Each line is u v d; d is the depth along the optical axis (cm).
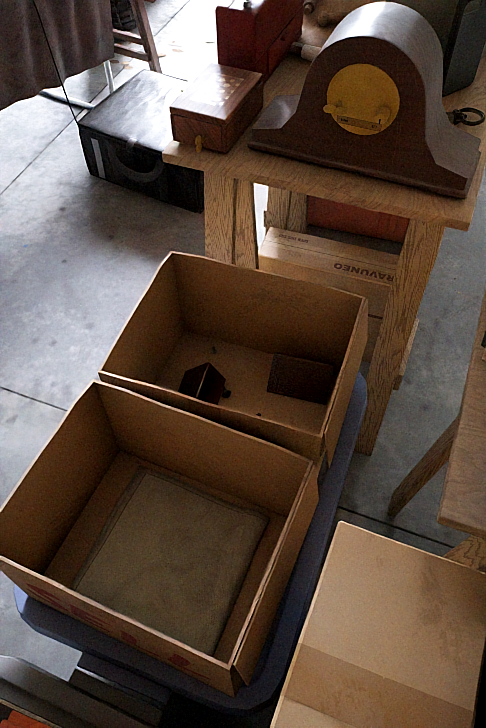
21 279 188.4
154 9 297.5
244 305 108.1
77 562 93.0
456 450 65.4
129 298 182.6
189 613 87.7
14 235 200.7
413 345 169.6
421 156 87.0
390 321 117.7
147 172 203.3
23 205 209.9
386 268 144.7
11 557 81.6
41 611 89.0
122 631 74.2
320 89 85.6
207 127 94.7
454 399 158.6
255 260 140.1
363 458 149.0
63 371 166.9
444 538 136.6
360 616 58.7
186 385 108.9
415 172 89.4
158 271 100.0
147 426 92.4
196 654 65.5
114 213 206.3
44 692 82.6
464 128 101.2
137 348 100.6
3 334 175.3
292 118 90.9
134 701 83.8
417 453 149.5
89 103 248.8
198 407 86.1
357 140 89.3
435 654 56.3
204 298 110.2
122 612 88.1
